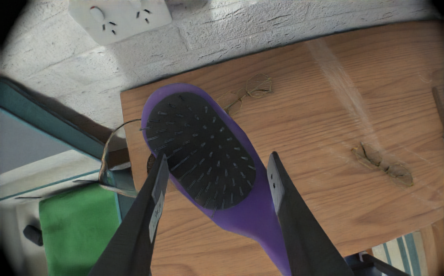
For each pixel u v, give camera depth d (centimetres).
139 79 46.2
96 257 63.7
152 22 28.5
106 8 24.1
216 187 15.4
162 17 28.2
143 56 39.5
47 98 42.0
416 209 37.7
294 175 40.6
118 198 58.6
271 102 43.5
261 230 16.1
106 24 26.4
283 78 44.2
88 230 65.5
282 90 43.8
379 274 87.7
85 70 38.1
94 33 27.1
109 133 69.4
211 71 45.6
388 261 107.6
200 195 15.6
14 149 46.7
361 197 39.0
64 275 60.7
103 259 8.6
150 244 11.3
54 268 62.1
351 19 43.6
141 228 10.1
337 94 42.8
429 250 107.0
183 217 40.6
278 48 45.6
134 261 8.9
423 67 42.6
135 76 44.8
